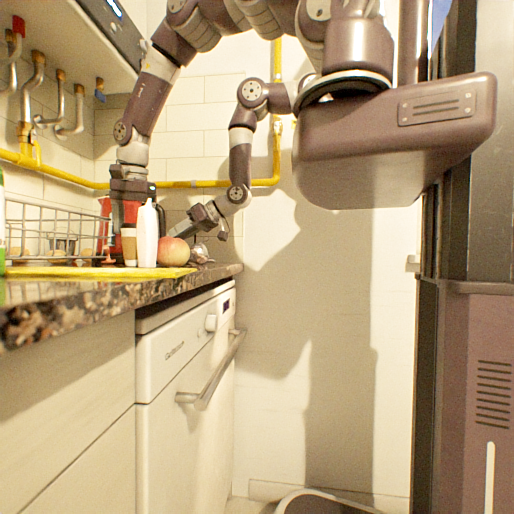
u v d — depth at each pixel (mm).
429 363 468
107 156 1019
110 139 1015
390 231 908
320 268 940
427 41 466
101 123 1018
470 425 370
